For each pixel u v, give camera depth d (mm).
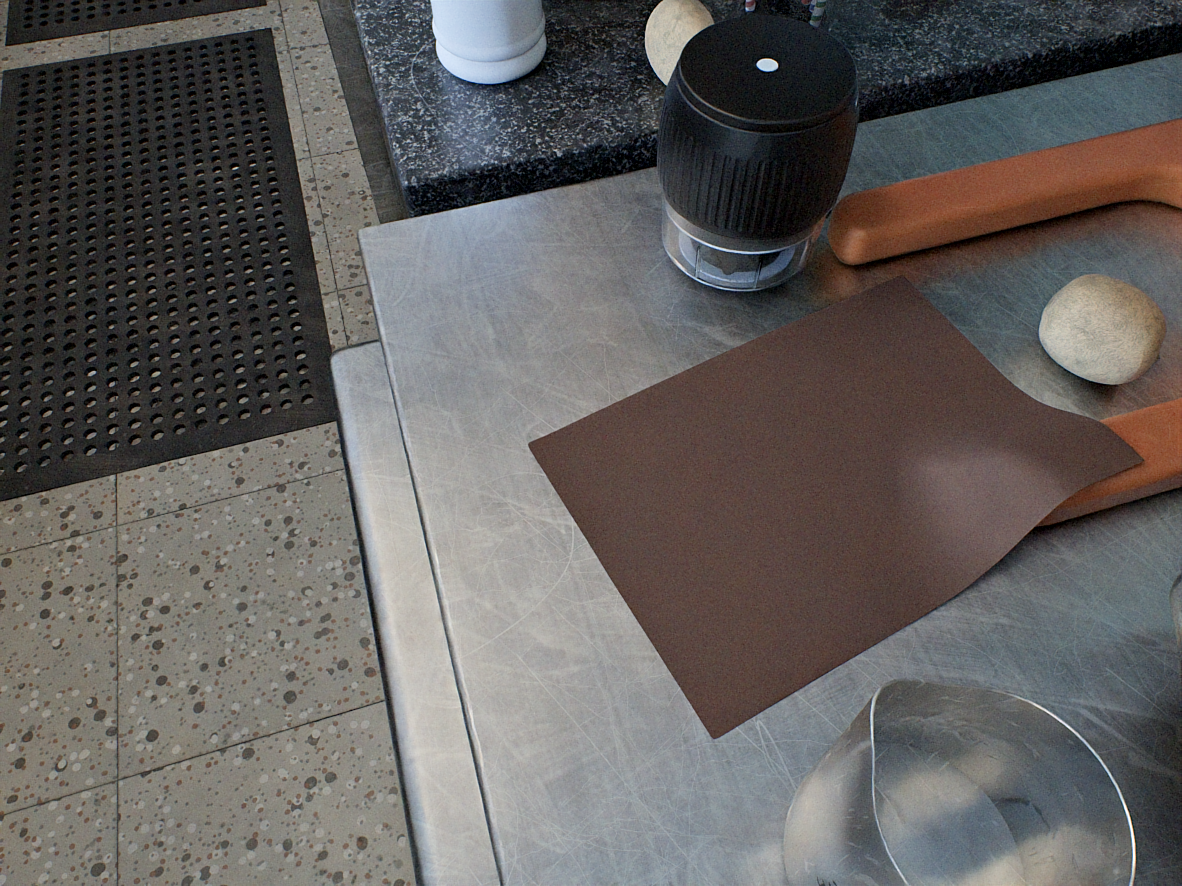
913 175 482
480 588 350
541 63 540
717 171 372
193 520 1392
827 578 351
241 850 1130
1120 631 339
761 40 382
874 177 481
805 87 364
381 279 443
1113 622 341
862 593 347
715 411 395
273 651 1273
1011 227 455
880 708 260
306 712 1225
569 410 398
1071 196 446
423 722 375
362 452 450
